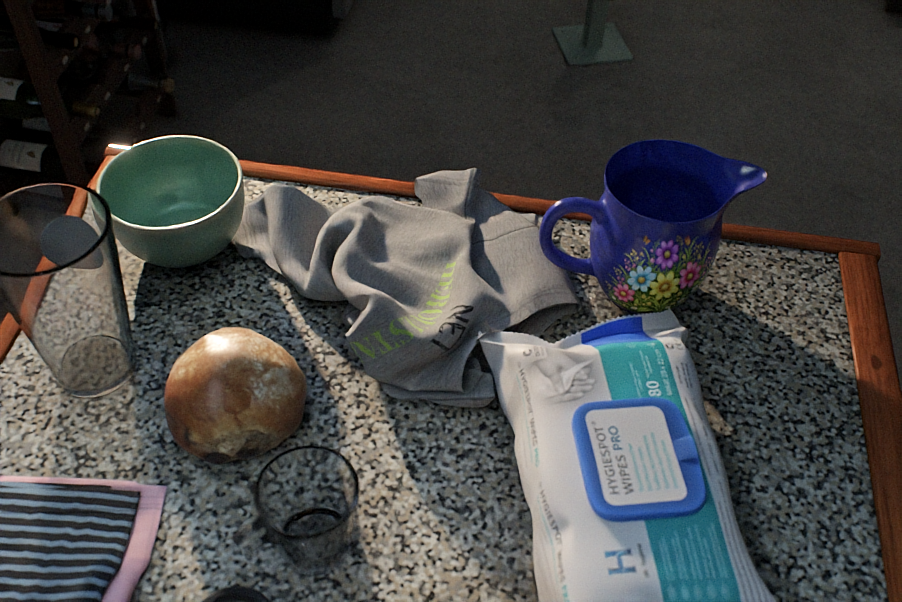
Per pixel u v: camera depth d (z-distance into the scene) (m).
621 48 2.886
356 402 0.719
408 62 2.816
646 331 0.714
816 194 2.479
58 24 2.246
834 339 0.774
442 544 0.644
